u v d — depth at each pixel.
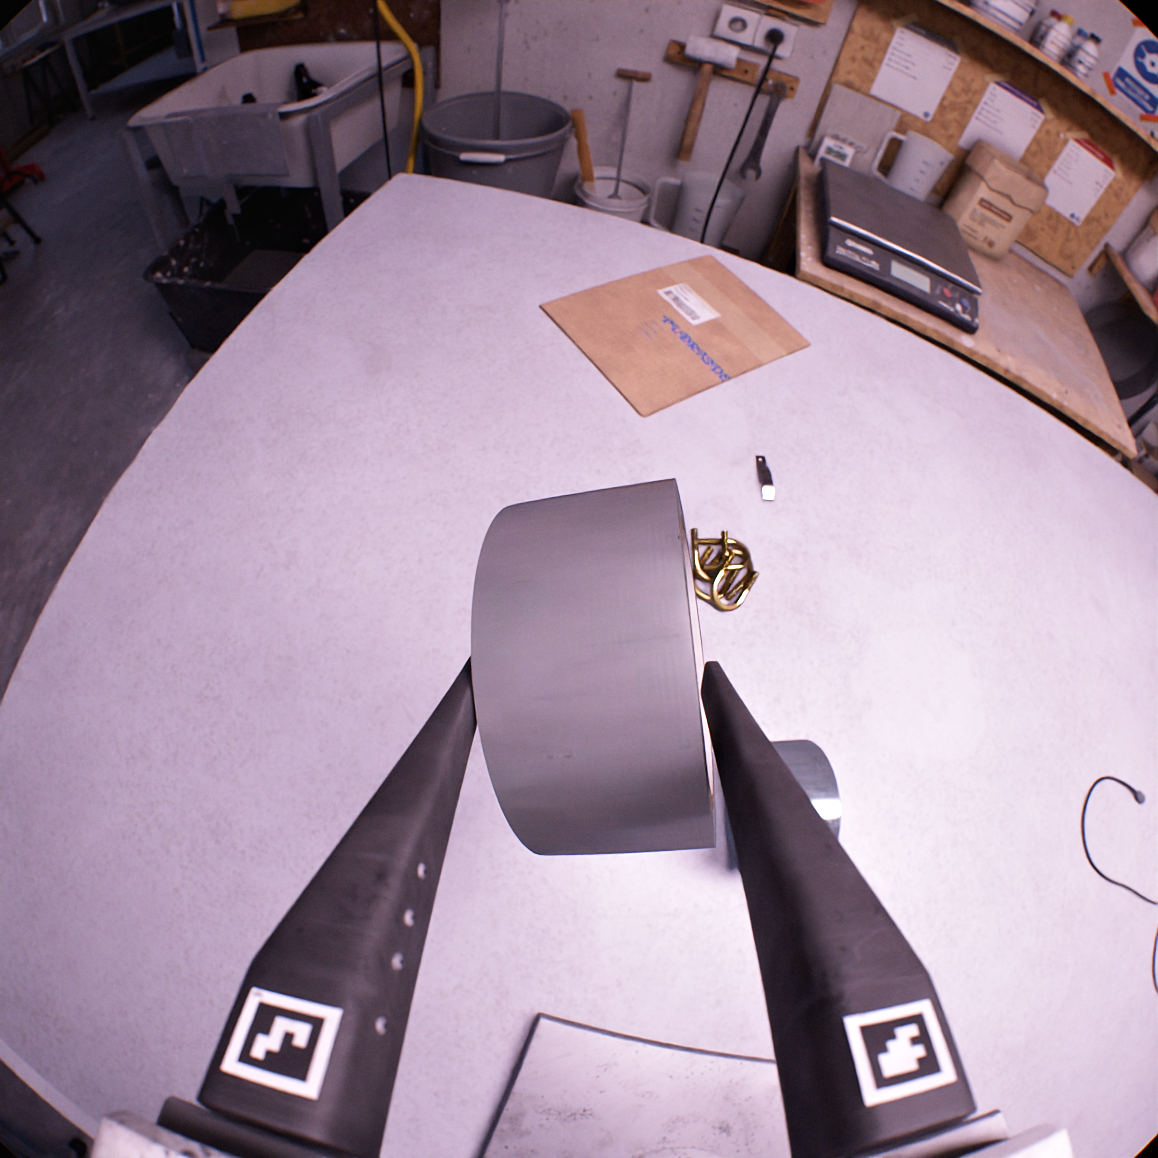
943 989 0.407
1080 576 0.626
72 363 1.538
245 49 0.969
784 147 1.057
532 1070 0.351
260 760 0.437
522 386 0.620
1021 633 0.574
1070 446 0.737
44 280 1.724
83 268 1.758
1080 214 0.842
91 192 2.042
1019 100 0.696
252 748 0.440
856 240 0.785
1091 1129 0.308
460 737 0.115
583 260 0.727
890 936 0.064
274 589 0.498
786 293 0.756
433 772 0.100
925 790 0.488
